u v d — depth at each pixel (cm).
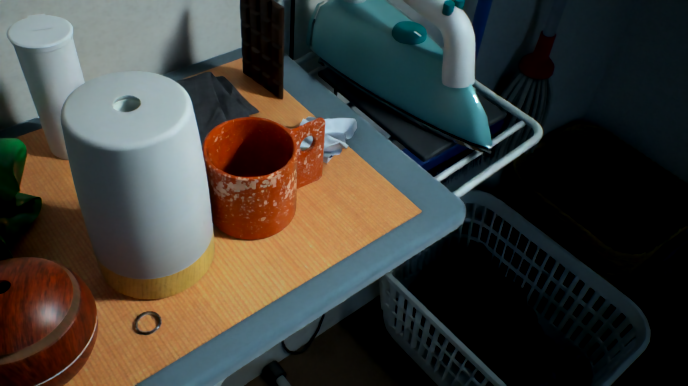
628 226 162.6
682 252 157.2
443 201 65.2
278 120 71.7
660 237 170.6
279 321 53.6
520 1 121.7
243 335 52.4
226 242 58.8
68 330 43.4
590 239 147.7
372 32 74.9
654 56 161.0
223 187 54.7
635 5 158.8
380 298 149.5
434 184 66.8
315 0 86.2
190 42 77.0
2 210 56.2
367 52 75.2
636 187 172.7
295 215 61.8
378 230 61.3
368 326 155.6
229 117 69.3
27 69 56.9
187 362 50.3
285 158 60.6
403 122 75.0
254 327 53.0
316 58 93.4
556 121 172.6
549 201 153.7
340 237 60.3
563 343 152.9
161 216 47.0
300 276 56.7
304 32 88.6
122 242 48.2
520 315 137.5
